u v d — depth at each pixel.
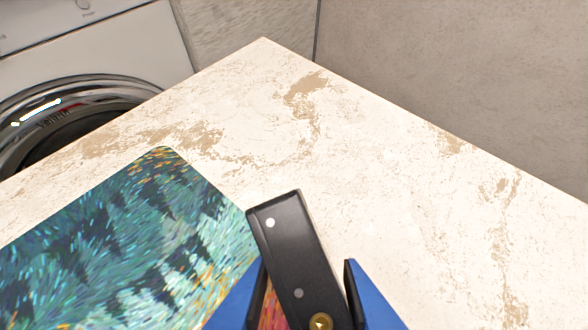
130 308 0.174
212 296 0.180
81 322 0.169
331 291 0.083
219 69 0.335
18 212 0.214
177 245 0.199
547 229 0.222
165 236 0.203
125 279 0.184
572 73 0.581
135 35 0.493
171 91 0.307
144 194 0.224
